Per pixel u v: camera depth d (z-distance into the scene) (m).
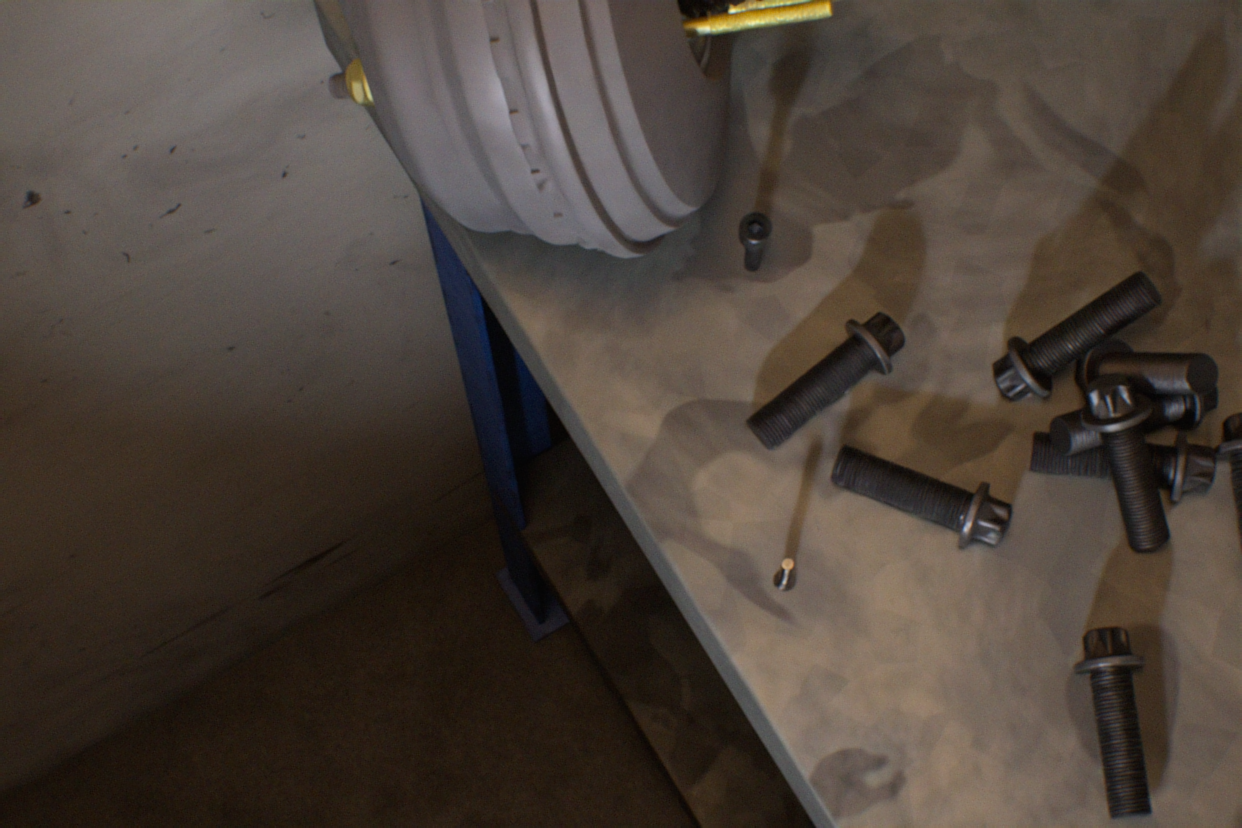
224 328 1.240
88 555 1.414
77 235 1.066
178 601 1.577
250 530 1.534
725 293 0.928
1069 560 0.890
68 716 1.660
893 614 0.884
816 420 0.910
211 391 1.303
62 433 1.242
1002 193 0.941
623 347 0.921
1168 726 0.868
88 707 1.667
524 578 1.686
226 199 1.115
